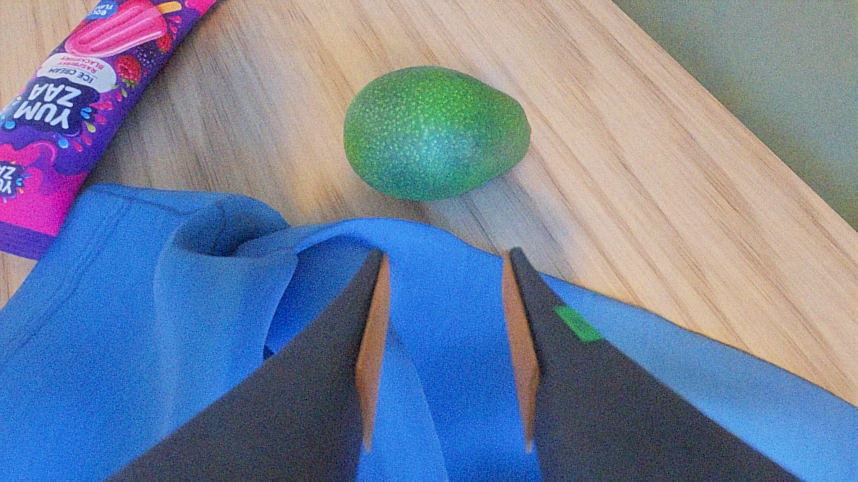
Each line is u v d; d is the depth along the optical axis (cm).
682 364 20.0
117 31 26.9
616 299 22.7
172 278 16.6
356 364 9.1
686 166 26.5
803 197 25.6
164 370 18.0
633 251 23.9
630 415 7.3
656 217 24.9
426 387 20.1
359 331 9.7
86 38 26.3
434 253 22.7
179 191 23.5
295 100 28.6
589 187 25.8
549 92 29.1
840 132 27.5
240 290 16.1
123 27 27.1
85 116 24.3
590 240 24.2
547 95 29.0
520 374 9.9
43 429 17.8
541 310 9.9
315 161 26.4
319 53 30.6
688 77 29.8
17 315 21.2
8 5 32.7
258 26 31.8
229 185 25.6
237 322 15.4
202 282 16.3
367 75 29.6
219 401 7.9
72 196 23.4
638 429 7.1
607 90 29.2
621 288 22.9
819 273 23.4
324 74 29.7
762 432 18.2
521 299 10.7
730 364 20.3
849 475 18.4
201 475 6.5
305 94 28.8
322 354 8.8
